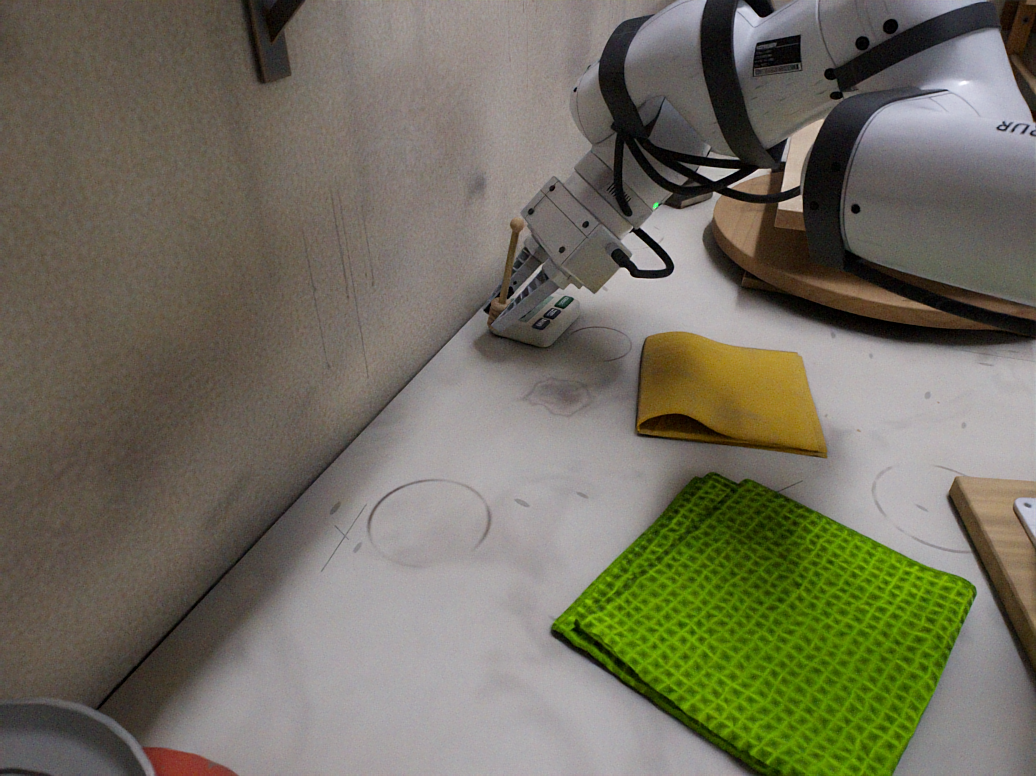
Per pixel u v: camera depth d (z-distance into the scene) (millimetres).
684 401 594
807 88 463
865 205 358
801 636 419
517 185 801
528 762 374
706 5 480
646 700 401
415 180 600
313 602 459
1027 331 329
